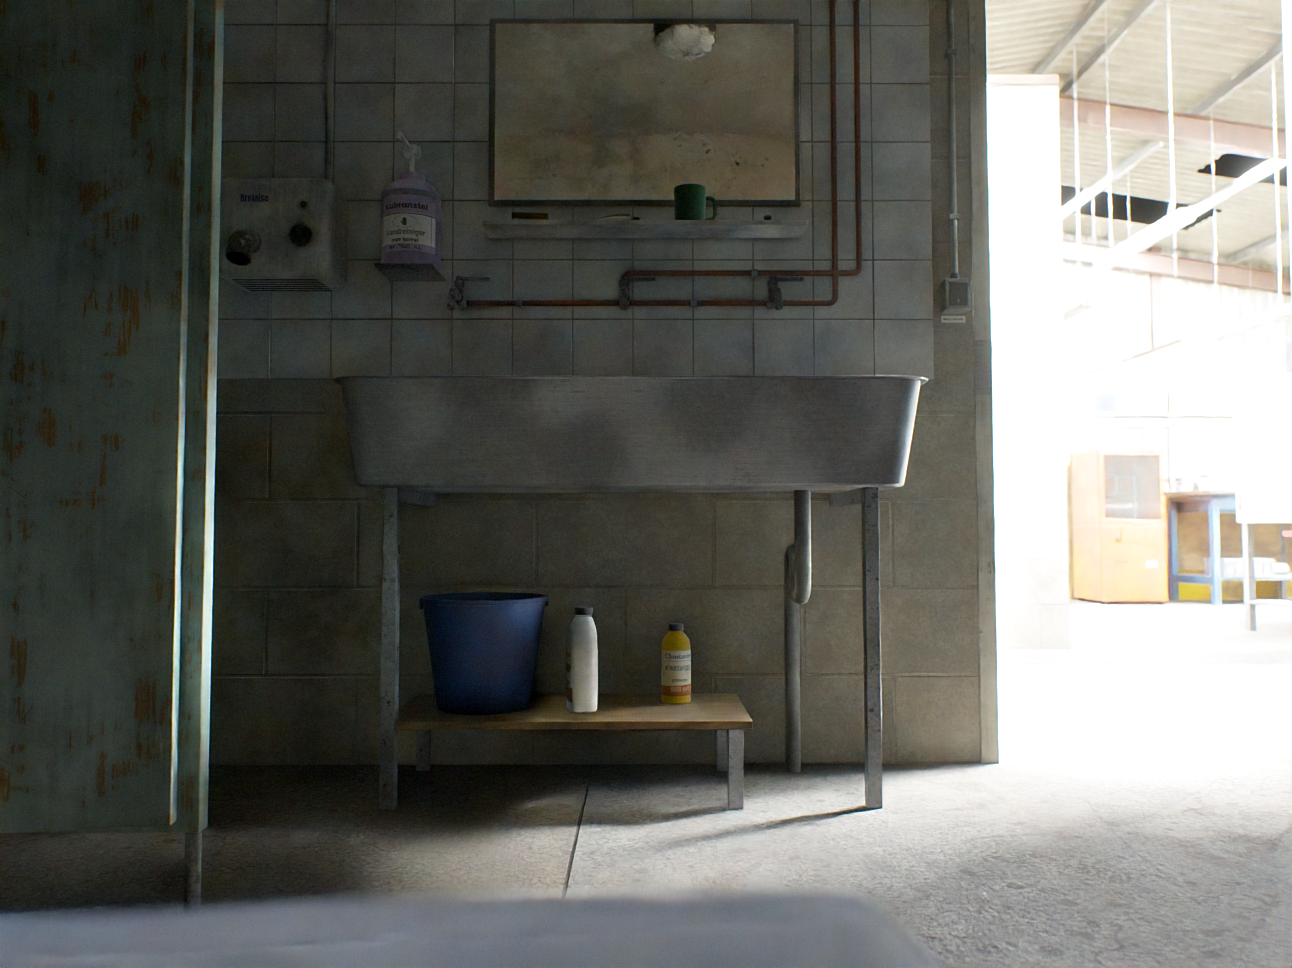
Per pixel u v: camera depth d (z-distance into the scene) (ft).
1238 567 24.233
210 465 4.774
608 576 7.720
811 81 7.918
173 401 4.635
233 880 5.094
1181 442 26.481
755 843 5.694
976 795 6.731
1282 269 54.960
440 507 7.741
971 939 4.347
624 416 6.366
